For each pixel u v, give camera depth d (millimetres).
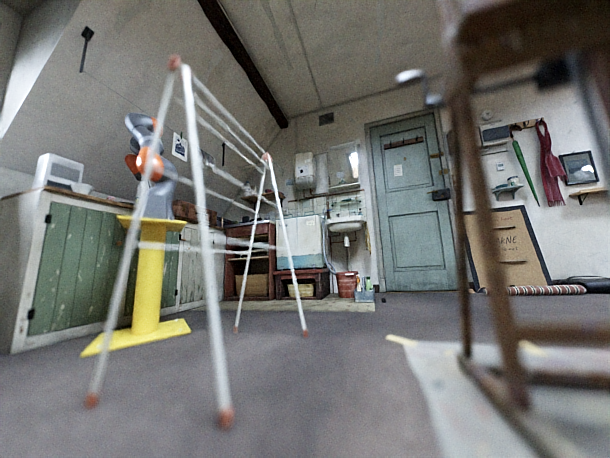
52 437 447
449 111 555
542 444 321
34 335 1072
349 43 2100
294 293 2218
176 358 830
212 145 2391
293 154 2980
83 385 659
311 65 2307
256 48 2098
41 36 1316
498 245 426
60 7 1295
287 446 391
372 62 2312
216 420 470
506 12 416
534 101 2186
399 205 2437
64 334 1161
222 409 453
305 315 1443
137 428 459
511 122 2220
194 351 893
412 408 473
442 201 2306
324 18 1876
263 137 2942
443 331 967
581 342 370
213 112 2190
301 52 2161
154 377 685
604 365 602
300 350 840
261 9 1785
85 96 1434
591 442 363
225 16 1776
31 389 652
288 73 2387
